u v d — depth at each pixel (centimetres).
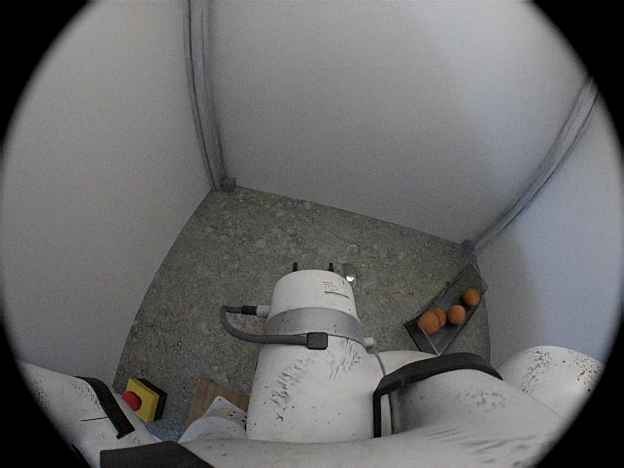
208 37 23.8
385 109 32.9
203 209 52.2
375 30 20.6
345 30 21.9
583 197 13.1
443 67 22.0
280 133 42.7
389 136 37.4
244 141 45.9
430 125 32.4
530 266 29.6
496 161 31.7
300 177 52.2
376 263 48.6
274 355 9.8
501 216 41.3
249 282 41.7
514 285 34.0
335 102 34.4
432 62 22.1
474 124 28.0
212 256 44.1
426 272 48.6
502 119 23.9
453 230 53.1
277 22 21.9
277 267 44.9
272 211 54.7
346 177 49.0
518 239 35.8
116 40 8.8
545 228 25.9
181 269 40.7
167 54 20.2
